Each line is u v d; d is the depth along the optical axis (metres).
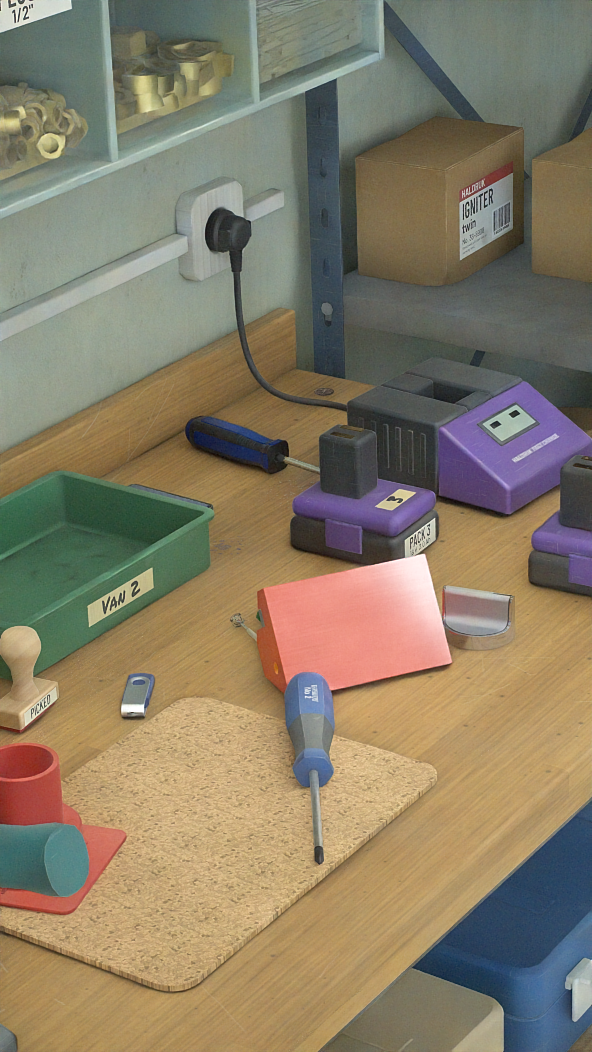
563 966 2.065
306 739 1.747
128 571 1.979
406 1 2.551
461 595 1.938
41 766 1.653
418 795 1.728
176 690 1.885
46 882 1.429
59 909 1.607
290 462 2.228
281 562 2.080
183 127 2.047
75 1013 1.520
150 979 1.539
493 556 2.076
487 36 2.699
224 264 2.348
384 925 1.594
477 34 2.680
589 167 2.419
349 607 1.882
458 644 1.929
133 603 1.993
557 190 2.446
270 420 2.359
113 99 1.948
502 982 2.040
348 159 2.522
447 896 1.643
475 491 2.147
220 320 2.395
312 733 1.752
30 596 2.029
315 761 1.726
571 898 2.123
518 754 1.782
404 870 1.651
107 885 1.636
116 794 1.740
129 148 1.998
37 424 2.196
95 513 2.129
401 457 2.185
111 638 1.966
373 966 1.578
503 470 2.138
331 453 2.067
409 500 2.068
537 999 2.039
